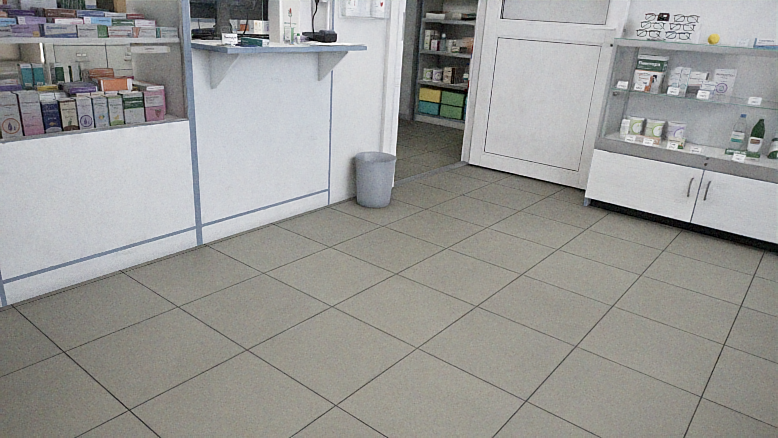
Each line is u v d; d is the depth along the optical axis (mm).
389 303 2178
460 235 2893
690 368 1879
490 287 2357
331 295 2212
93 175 2125
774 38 3040
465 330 2024
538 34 3702
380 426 1532
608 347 1972
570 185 3821
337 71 2999
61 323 1916
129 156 2216
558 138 3809
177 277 2280
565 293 2344
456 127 5612
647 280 2511
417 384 1714
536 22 3696
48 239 2057
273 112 2729
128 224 2289
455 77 5575
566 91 3699
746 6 3084
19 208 1953
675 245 2935
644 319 2175
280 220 2947
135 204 2290
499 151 4096
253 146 2688
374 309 2128
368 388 1682
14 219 1950
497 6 3823
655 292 2402
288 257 2521
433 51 5536
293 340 1900
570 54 3626
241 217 2744
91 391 1598
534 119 3878
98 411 1524
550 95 3770
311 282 2306
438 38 5830
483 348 1921
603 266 2628
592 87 3594
